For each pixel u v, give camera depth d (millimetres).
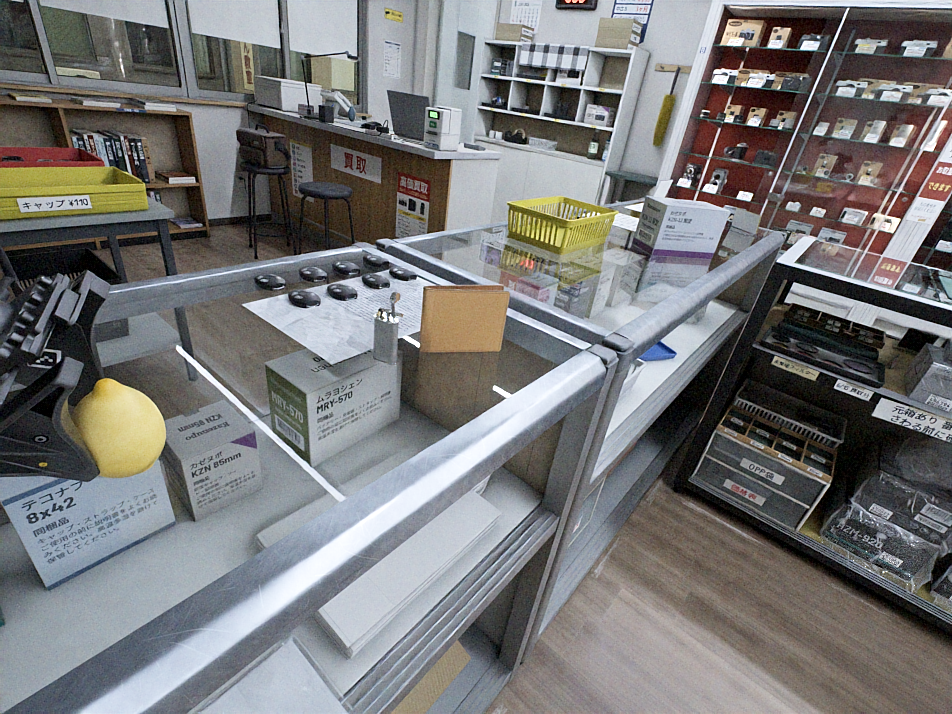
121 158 2979
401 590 619
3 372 263
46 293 296
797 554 1588
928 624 1416
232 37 3438
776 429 1665
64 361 269
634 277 1791
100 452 335
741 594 1420
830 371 1341
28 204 1368
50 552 573
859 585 1509
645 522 1622
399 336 638
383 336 555
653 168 3489
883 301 1207
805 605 1416
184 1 3141
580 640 1230
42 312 276
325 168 3418
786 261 1346
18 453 290
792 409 1795
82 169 1653
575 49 3339
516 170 3971
